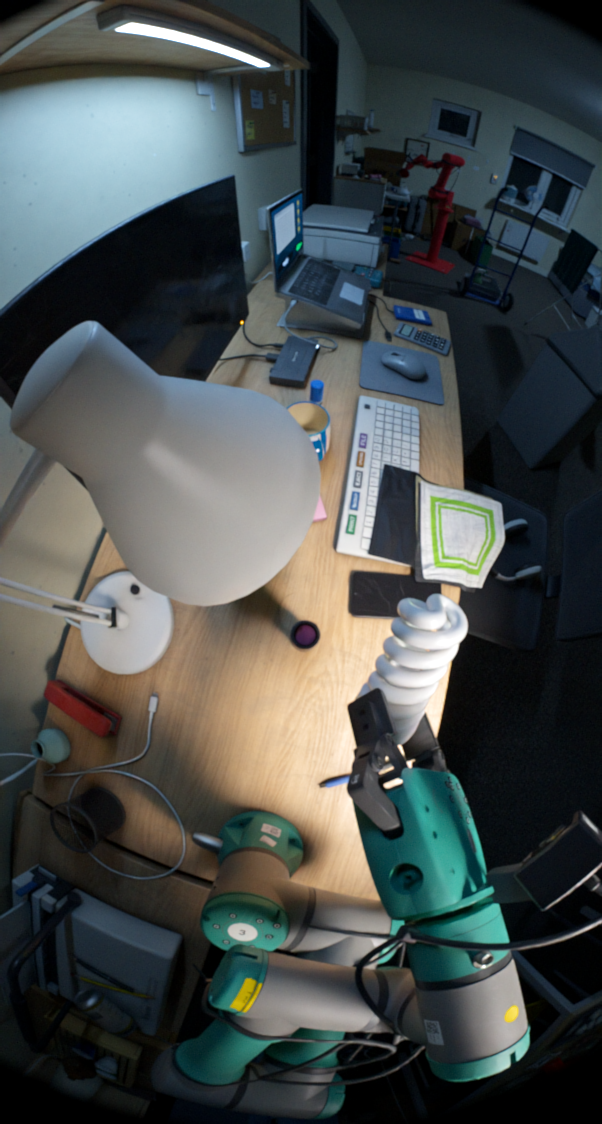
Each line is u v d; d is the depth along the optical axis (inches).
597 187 45.33
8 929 5.57
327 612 19.61
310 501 6.47
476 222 91.26
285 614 19.61
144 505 4.98
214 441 5.10
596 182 43.13
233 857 11.07
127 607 18.97
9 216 6.71
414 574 20.36
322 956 6.10
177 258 12.36
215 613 19.67
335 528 21.61
